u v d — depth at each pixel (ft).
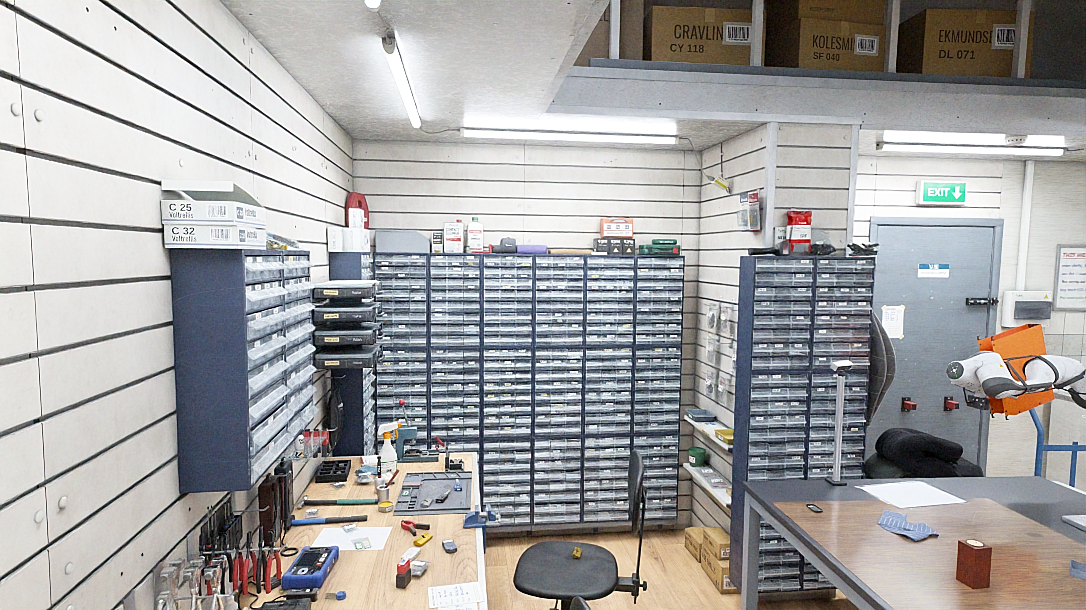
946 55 11.018
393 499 7.997
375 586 5.916
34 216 3.073
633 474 8.420
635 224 12.680
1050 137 11.108
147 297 4.150
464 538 6.921
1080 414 13.460
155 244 4.258
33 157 3.072
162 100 4.369
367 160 11.919
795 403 9.857
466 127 10.580
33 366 3.064
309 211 8.503
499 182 12.248
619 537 12.932
